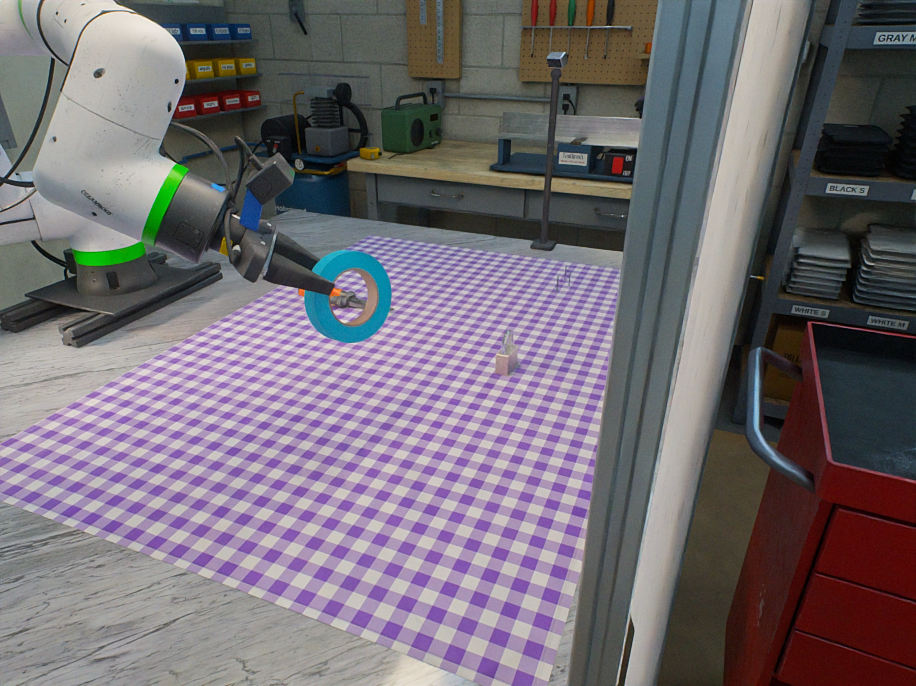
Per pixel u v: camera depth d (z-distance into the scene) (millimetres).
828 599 860
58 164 678
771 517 1157
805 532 868
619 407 206
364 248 1742
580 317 1339
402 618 666
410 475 873
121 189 697
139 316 1326
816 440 864
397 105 2599
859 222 2430
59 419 996
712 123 161
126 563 735
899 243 2061
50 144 682
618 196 2142
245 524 789
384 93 2995
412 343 1230
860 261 2200
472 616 668
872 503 776
